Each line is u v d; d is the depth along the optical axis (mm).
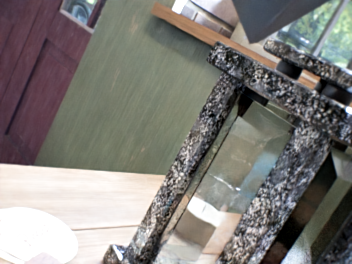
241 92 430
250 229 357
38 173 621
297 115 333
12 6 2085
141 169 1051
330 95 366
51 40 1836
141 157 1056
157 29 1078
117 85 1145
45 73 1847
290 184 337
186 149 454
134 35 1129
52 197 579
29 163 1837
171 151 999
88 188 655
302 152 336
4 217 481
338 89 362
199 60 981
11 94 1985
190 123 974
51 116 1779
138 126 1077
